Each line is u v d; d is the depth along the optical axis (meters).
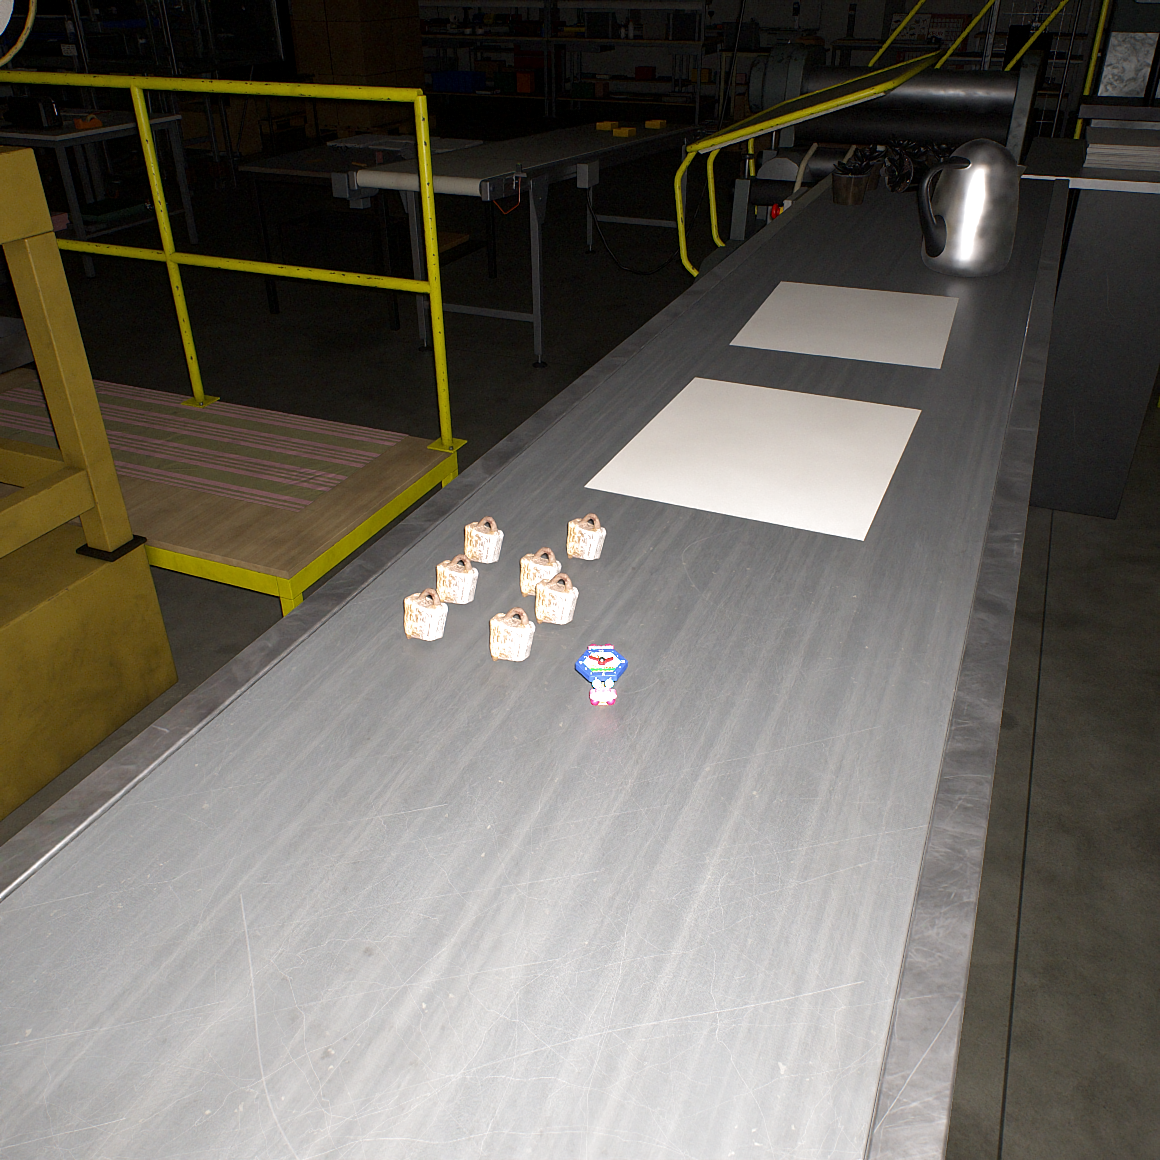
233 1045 0.619
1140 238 3.269
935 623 1.008
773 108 4.314
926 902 0.706
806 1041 0.620
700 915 0.702
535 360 5.208
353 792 0.807
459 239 6.383
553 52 12.813
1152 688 2.857
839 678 0.932
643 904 0.710
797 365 1.647
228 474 3.013
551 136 5.937
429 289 2.934
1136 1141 1.766
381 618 1.020
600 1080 0.599
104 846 0.759
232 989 0.653
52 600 2.441
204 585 3.348
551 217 8.082
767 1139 0.569
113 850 0.755
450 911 0.706
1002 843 2.360
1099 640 3.058
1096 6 12.884
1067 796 2.491
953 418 1.455
